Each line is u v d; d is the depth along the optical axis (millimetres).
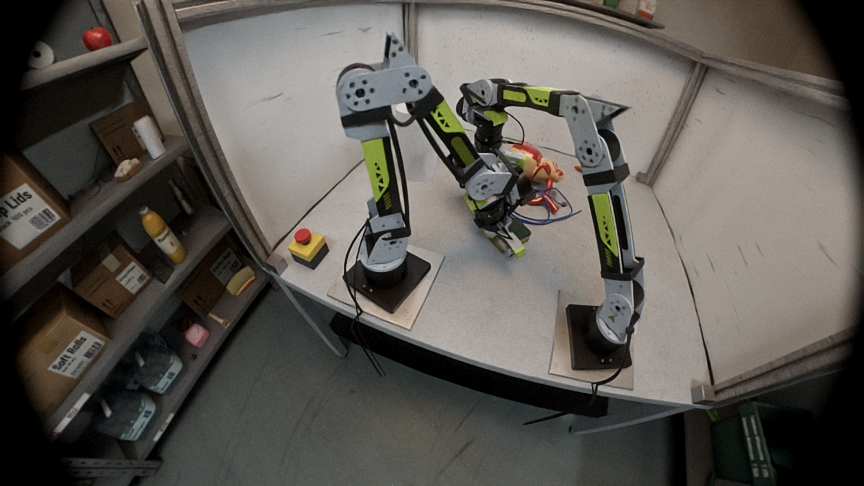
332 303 526
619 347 385
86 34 262
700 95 558
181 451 628
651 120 759
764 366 216
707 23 722
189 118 288
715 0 626
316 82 587
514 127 1052
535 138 1038
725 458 421
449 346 469
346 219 709
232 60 348
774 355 222
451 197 781
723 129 454
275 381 969
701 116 557
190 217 935
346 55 649
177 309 1011
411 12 800
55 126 359
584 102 296
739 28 638
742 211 379
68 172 435
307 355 1081
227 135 410
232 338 1086
